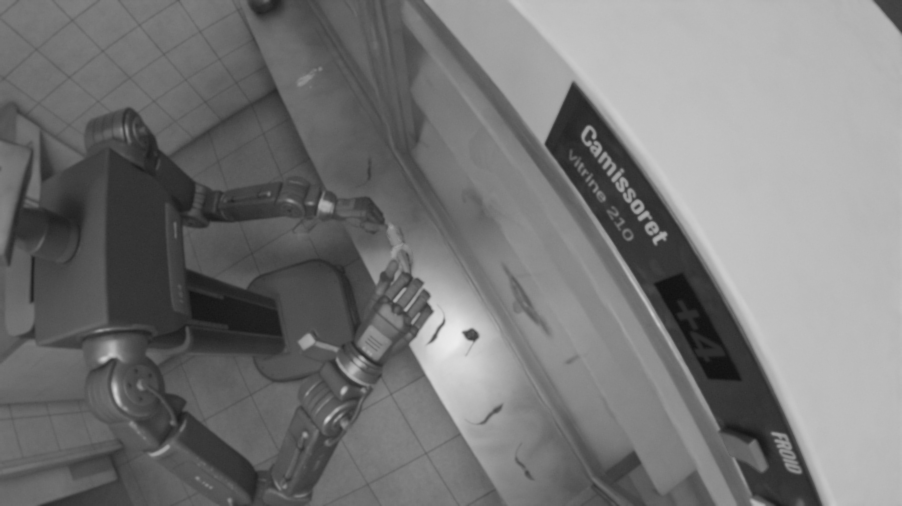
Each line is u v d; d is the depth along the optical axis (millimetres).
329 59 1175
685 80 197
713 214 175
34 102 1087
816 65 209
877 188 182
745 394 180
